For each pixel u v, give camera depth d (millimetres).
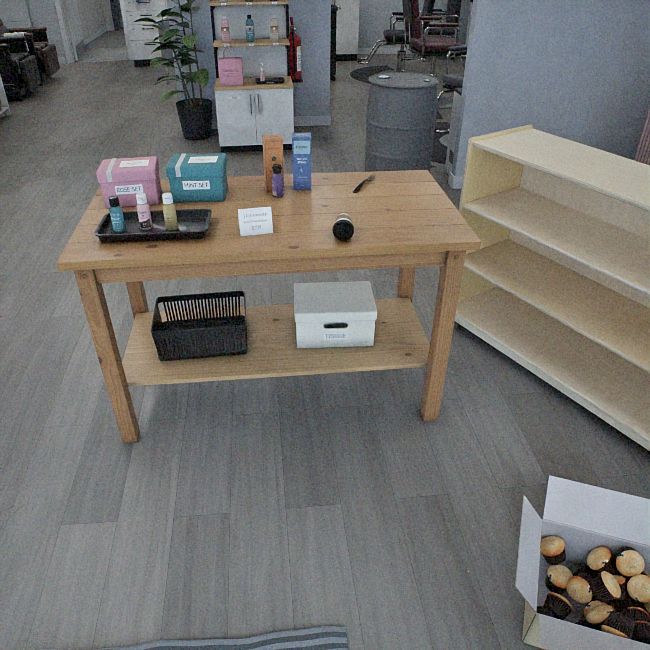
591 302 2181
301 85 5159
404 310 2336
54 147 4897
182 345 2025
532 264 2427
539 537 1545
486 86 3677
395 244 1667
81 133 5233
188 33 4807
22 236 3449
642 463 1966
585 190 2215
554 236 2076
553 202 2338
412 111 3643
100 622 1507
